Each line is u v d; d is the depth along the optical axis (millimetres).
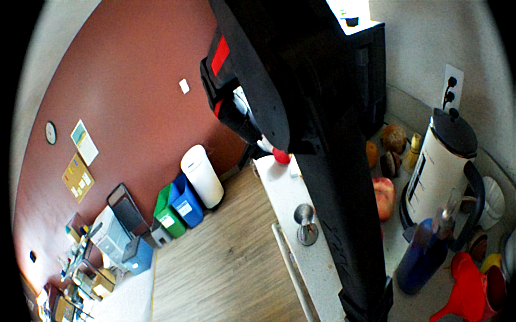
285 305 1160
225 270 1522
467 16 140
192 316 1314
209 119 1951
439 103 357
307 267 396
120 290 1763
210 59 228
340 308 309
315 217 473
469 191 228
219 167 2277
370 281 157
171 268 1745
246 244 1625
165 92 1619
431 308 207
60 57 758
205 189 1940
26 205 876
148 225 2233
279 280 1300
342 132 113
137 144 1713
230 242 1705
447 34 234
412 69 421
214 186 2016
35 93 549
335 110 131
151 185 2003
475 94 207
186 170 1765
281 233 1564
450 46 241
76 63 955
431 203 246
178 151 1969
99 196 1711
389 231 356
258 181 2114
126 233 1992
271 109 110
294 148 155
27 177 821
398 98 523
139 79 1433
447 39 241
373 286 162
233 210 1969
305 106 100
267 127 130
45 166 1059
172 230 1937
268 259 1450
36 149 876
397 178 428
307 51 99
